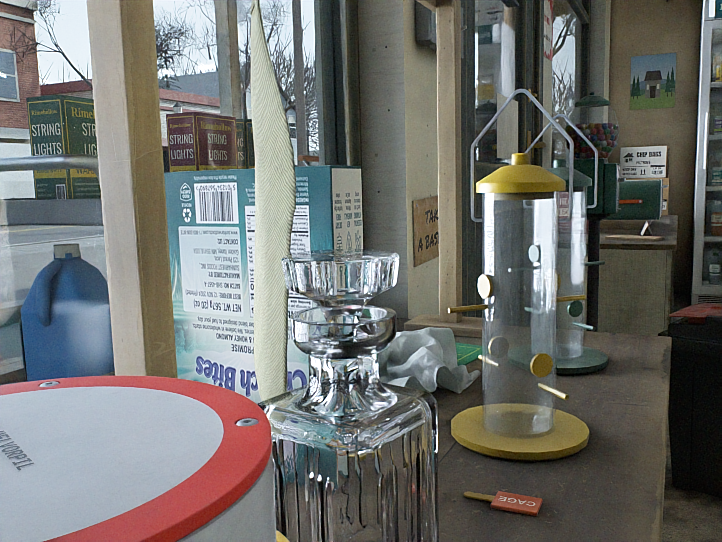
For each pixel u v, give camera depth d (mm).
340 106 1340
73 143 1105
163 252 529
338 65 1330
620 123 4964
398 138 1350
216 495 124
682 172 4831
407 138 1353
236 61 5011
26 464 140
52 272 1195
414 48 1371
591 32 4652
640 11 4806
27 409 176
